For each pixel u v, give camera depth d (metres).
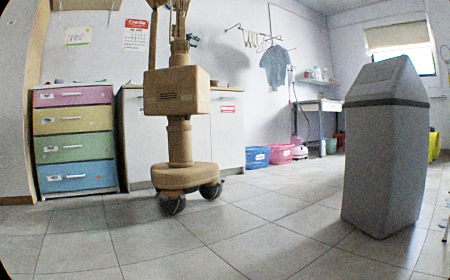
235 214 1.311
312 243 0.899
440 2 1.916
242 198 1.598
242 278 0.699
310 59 3.722
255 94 3.027
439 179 1.393
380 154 0.817
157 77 1.308
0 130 0.991
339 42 3.927
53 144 1.352
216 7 2.621
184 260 0.819
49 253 0.680
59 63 1.664
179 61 1.410
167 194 1.253
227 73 2.765
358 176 0.965
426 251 0.583
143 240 0.965
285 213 1.278
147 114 1.337
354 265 0.670
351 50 3.733
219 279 0.697
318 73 3.517
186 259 0.827
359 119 0.950
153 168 1.427
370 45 3.337
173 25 1.744
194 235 1.048
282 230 1.064
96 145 1.562
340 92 4.084
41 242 0.745
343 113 4.075
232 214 1.312
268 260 0.807
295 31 3.489
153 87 1.316
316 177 2.050
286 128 3.395
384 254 0.681
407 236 0.751
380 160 0.817
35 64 1.334
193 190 1.437
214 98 2.097
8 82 1.006
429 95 2.548
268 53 2.848
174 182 1.252
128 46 2.065
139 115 1.717
